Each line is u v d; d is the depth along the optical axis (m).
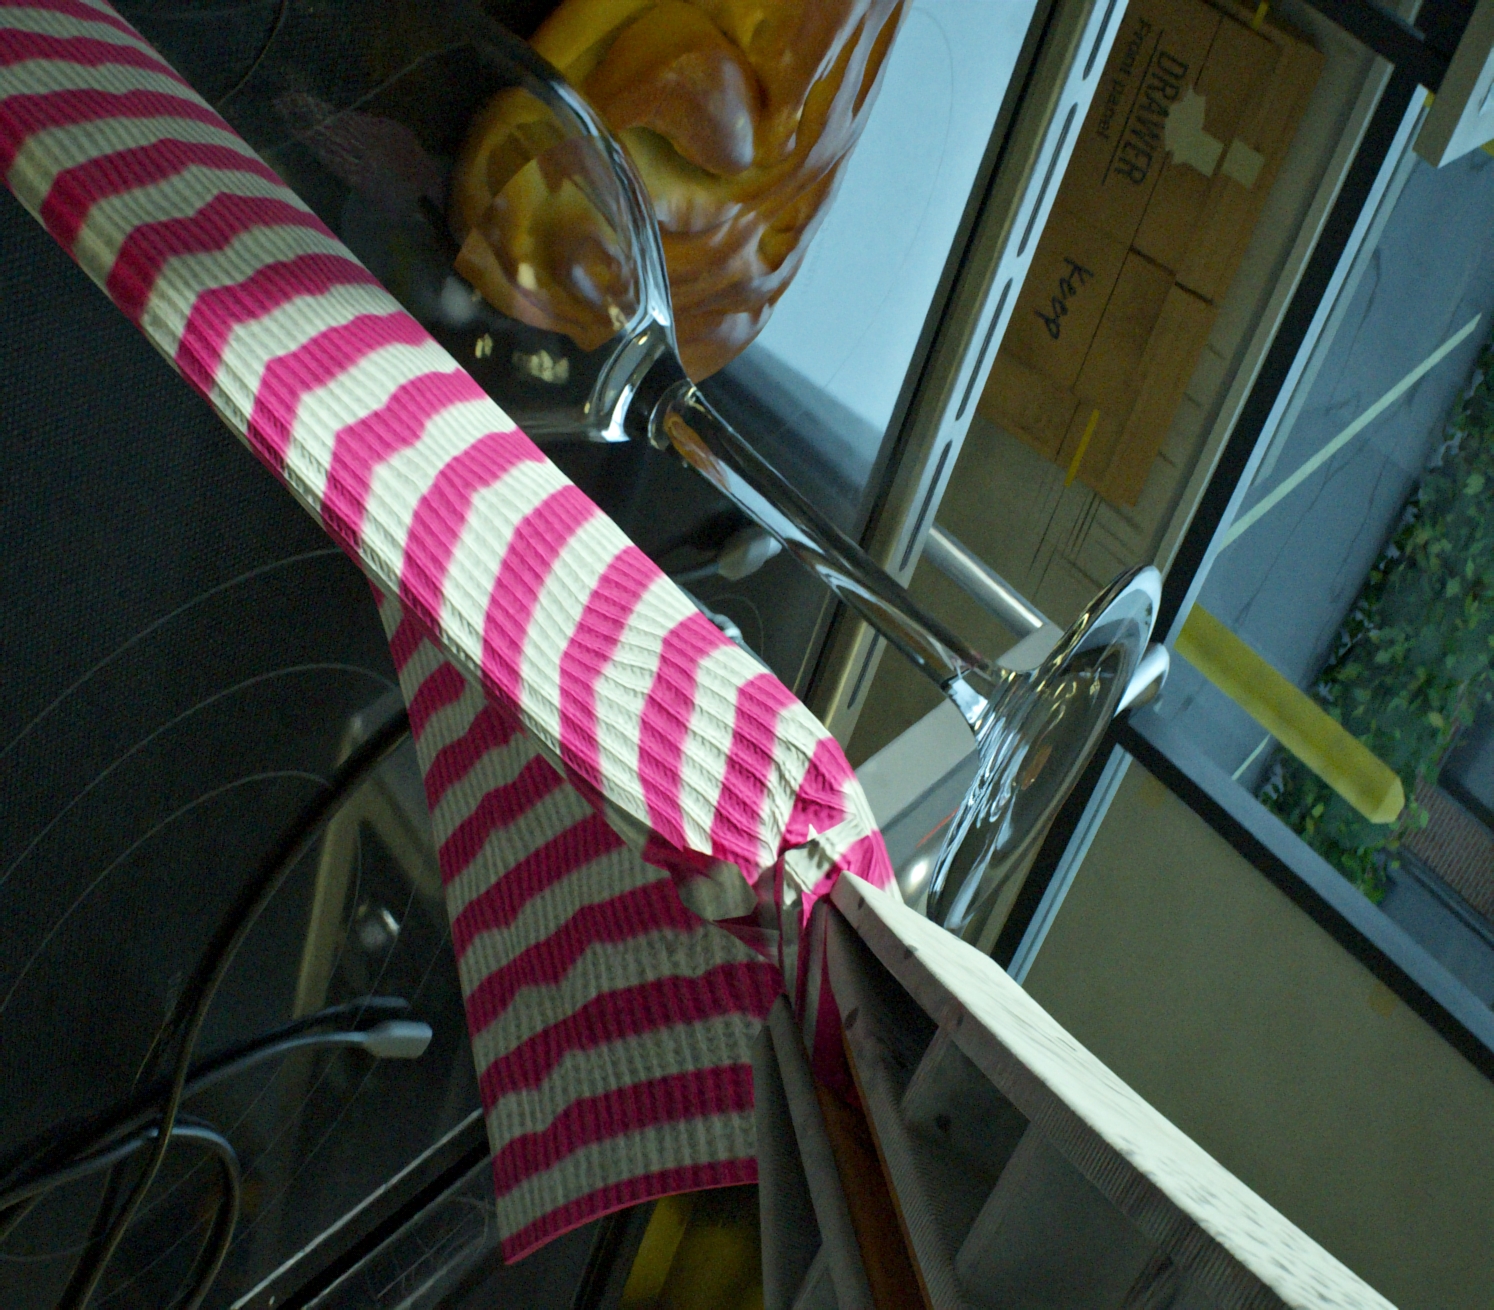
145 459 0.418
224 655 0.482
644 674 0.128
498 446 0.141
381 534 0.123
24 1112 0.509
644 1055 0.152
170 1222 0.616
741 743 0.127
